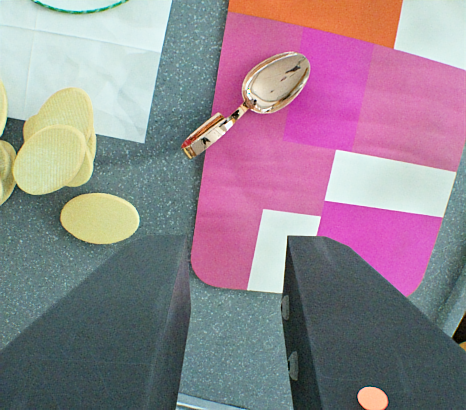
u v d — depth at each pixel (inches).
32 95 11.55
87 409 1.99
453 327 15.22
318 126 12.59
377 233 13.97
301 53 11.83
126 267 3.31
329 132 12.68
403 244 14.23
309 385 2.44
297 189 13.18
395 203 13.68
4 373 2.18
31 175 11.23
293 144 12.70
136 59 11.56
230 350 15.11
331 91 12.27
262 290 14.24
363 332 2.59
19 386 2.10
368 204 13.59
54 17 10.91
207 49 11.67
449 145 13.19
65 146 11.04
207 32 11.52
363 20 11.65
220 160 12.65
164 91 11.95
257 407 16.23
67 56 11.31
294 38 11.67
